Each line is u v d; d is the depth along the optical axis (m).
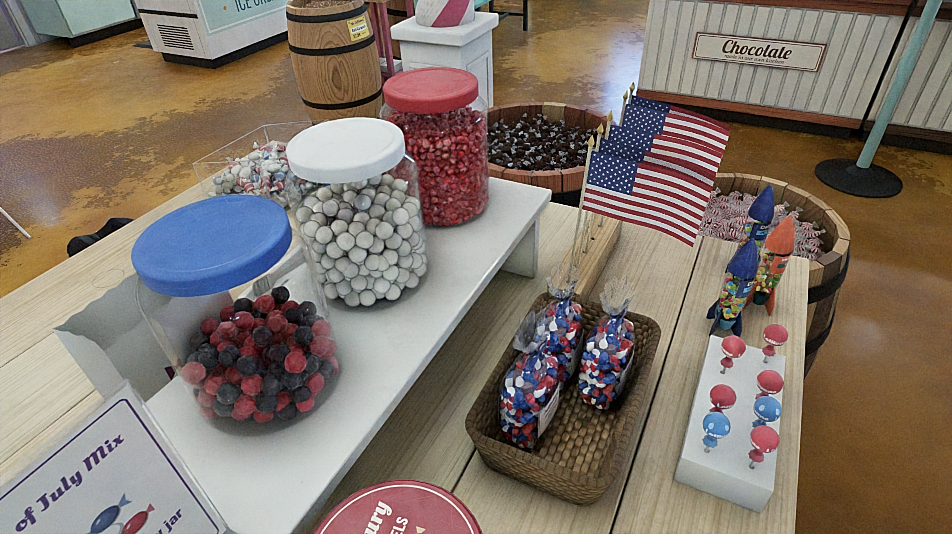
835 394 1.640
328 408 0.511
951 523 1.320
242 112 3.615
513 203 0.784
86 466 0.299
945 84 2.579
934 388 1.640
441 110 0.646
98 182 2.918
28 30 5.171
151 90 4.043
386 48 3.263
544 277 0.885
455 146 0.673
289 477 0.456
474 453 0.639
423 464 0.628
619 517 0.569
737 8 2.800
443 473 0.618
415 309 0.615
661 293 0.843
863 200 2.476
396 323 0.598
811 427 1.553
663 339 0.766
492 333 0.789
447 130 0.685
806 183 2.613
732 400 0.561
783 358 0.672
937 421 1.549
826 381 1.679
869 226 2.315
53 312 0.865
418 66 1.739
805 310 0.800
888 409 1.589
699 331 0.776
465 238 0.720
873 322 1.869
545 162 1.283
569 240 0.962
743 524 0.557
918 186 2.554
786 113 2.972
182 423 0.504
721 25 2.885
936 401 1.602
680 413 0.668
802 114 2.938
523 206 0.777
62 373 0.760
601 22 4.991
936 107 2.647
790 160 2.799
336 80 2.972
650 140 0.707
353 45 2.917
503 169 1.179
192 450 0.481
